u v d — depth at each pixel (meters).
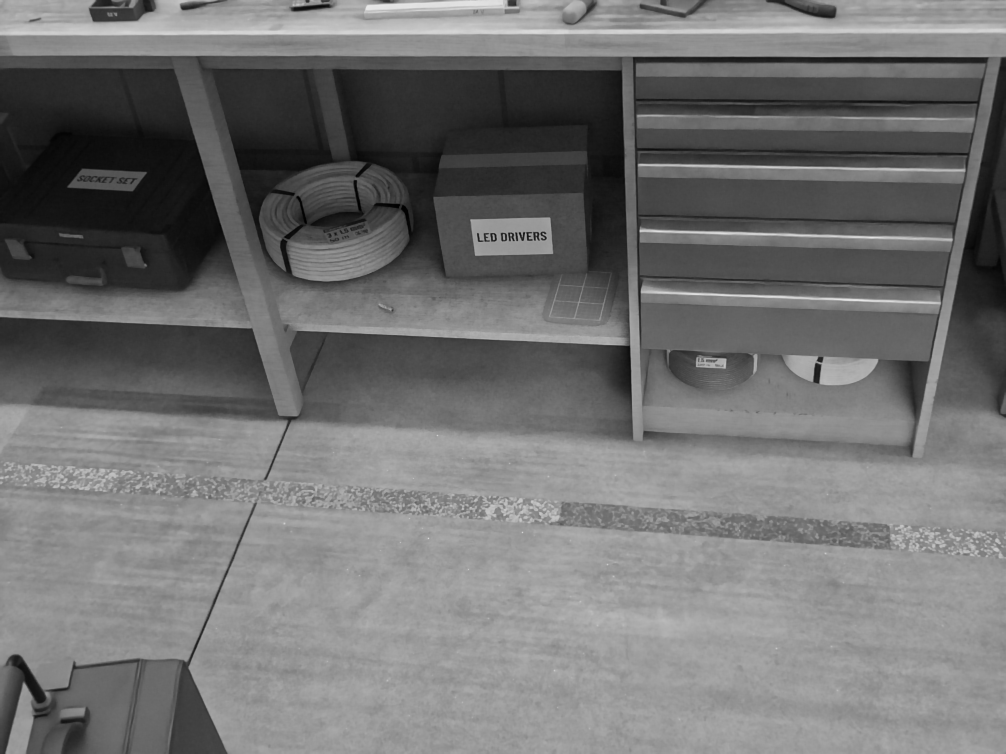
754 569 2.192
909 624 2.078
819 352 2.212
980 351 2.545
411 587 2.234
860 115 1.851
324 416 2.586
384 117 2.825
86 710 1.430
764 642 2.079
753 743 1.944
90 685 1.469
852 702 1.981
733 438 2.430
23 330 2.897
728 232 2.033
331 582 2.260
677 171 1.967
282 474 2.473
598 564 2.233
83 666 1.491
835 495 2.299
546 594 2.194
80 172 2.722
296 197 2.676
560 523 2.312
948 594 2.115
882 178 1.911
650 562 2.225
